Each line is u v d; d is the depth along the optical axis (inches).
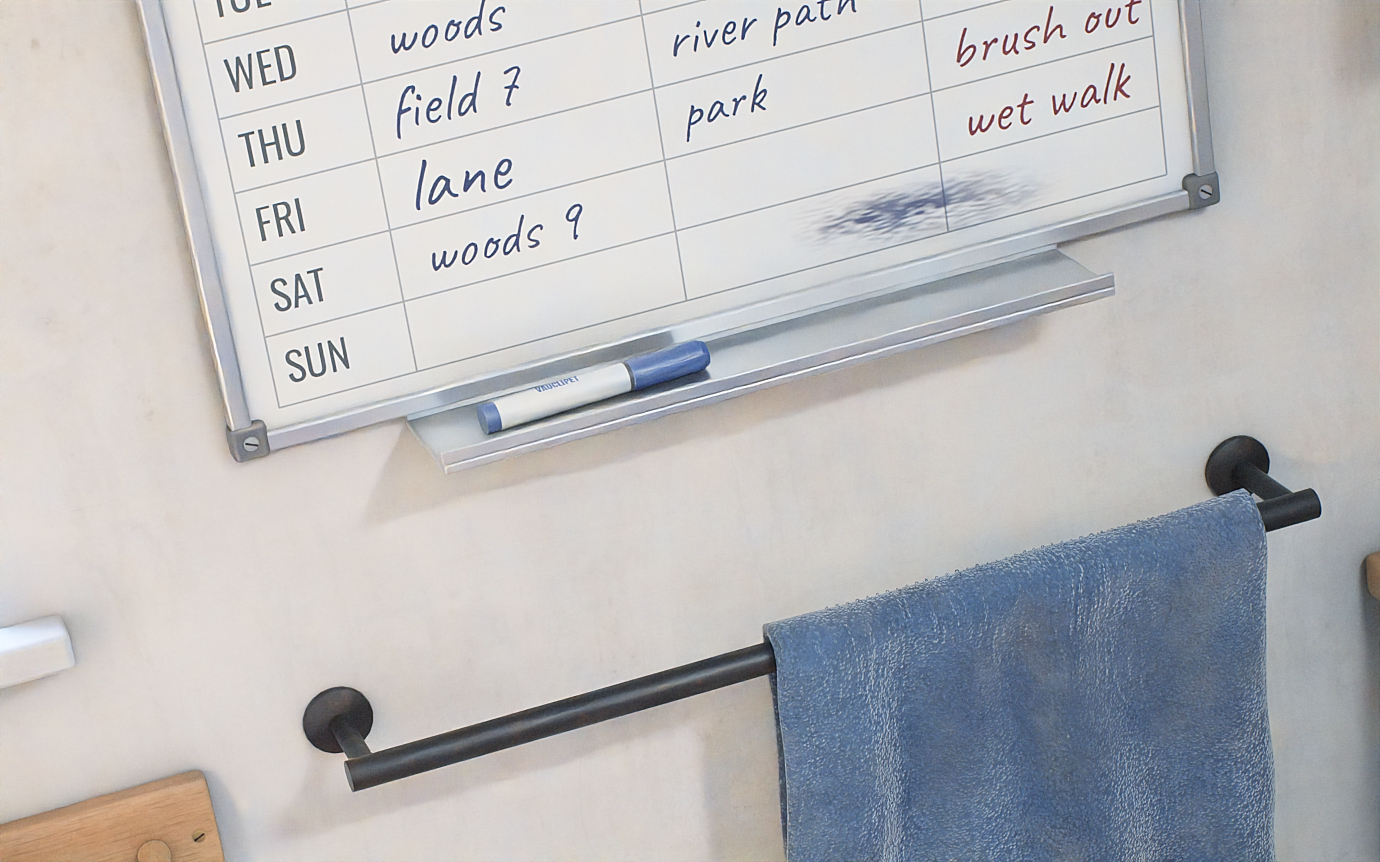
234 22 72.73
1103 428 82.29
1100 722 80.43
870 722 78.94
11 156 72.93
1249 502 80.22
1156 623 80.34
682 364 76.22
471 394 76.96
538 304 76.84
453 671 79.99
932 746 80.01
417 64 74.12
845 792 79.36
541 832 82.13
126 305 74.76
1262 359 82.78
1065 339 81.17
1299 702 86.58
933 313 77.59
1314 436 83.94
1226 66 79.76
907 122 77.65
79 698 77.74
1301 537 84.87
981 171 78.57
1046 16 77.63
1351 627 86.20
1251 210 81.27
